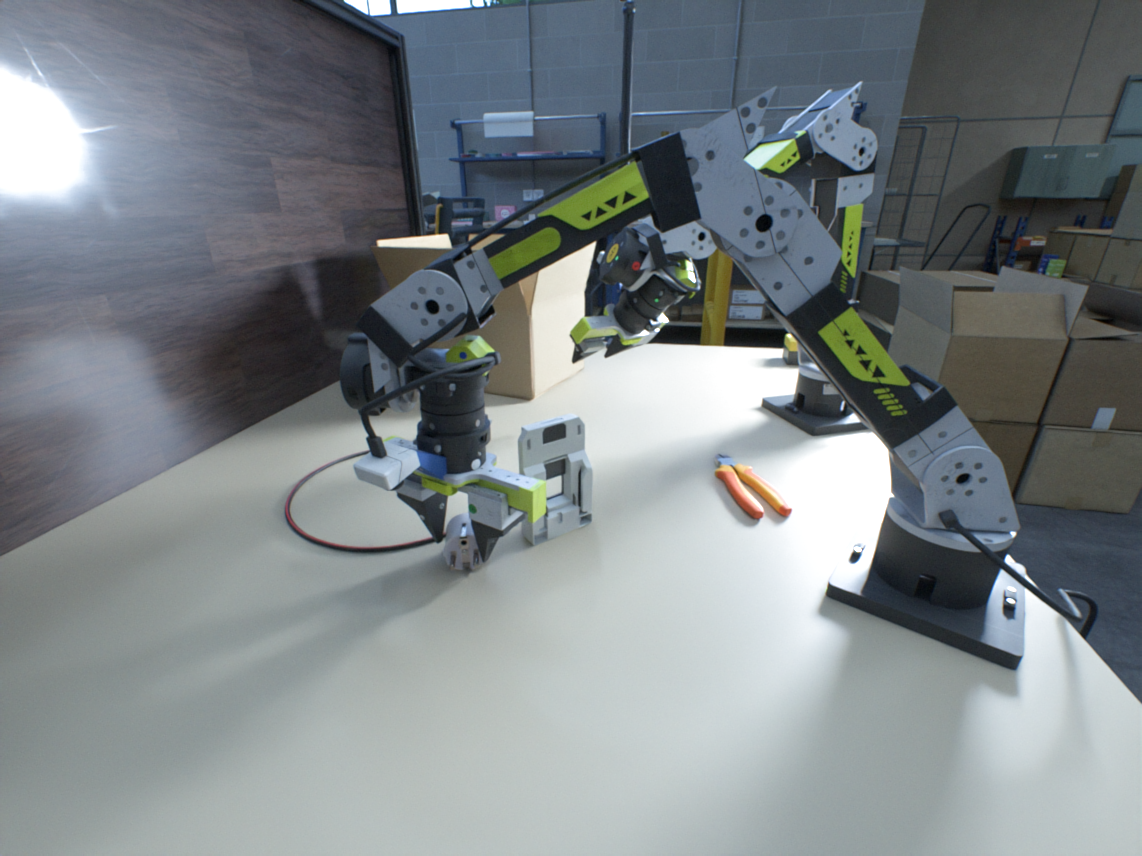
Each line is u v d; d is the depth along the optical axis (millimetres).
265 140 872
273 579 526
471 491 475
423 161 4584
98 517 634
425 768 348
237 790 337
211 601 498
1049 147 5486
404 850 305
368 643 448
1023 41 5448
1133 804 323
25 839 312
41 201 578
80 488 638
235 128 814
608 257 703
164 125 705
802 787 334
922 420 405
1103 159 5472
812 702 391
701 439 819
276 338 929
